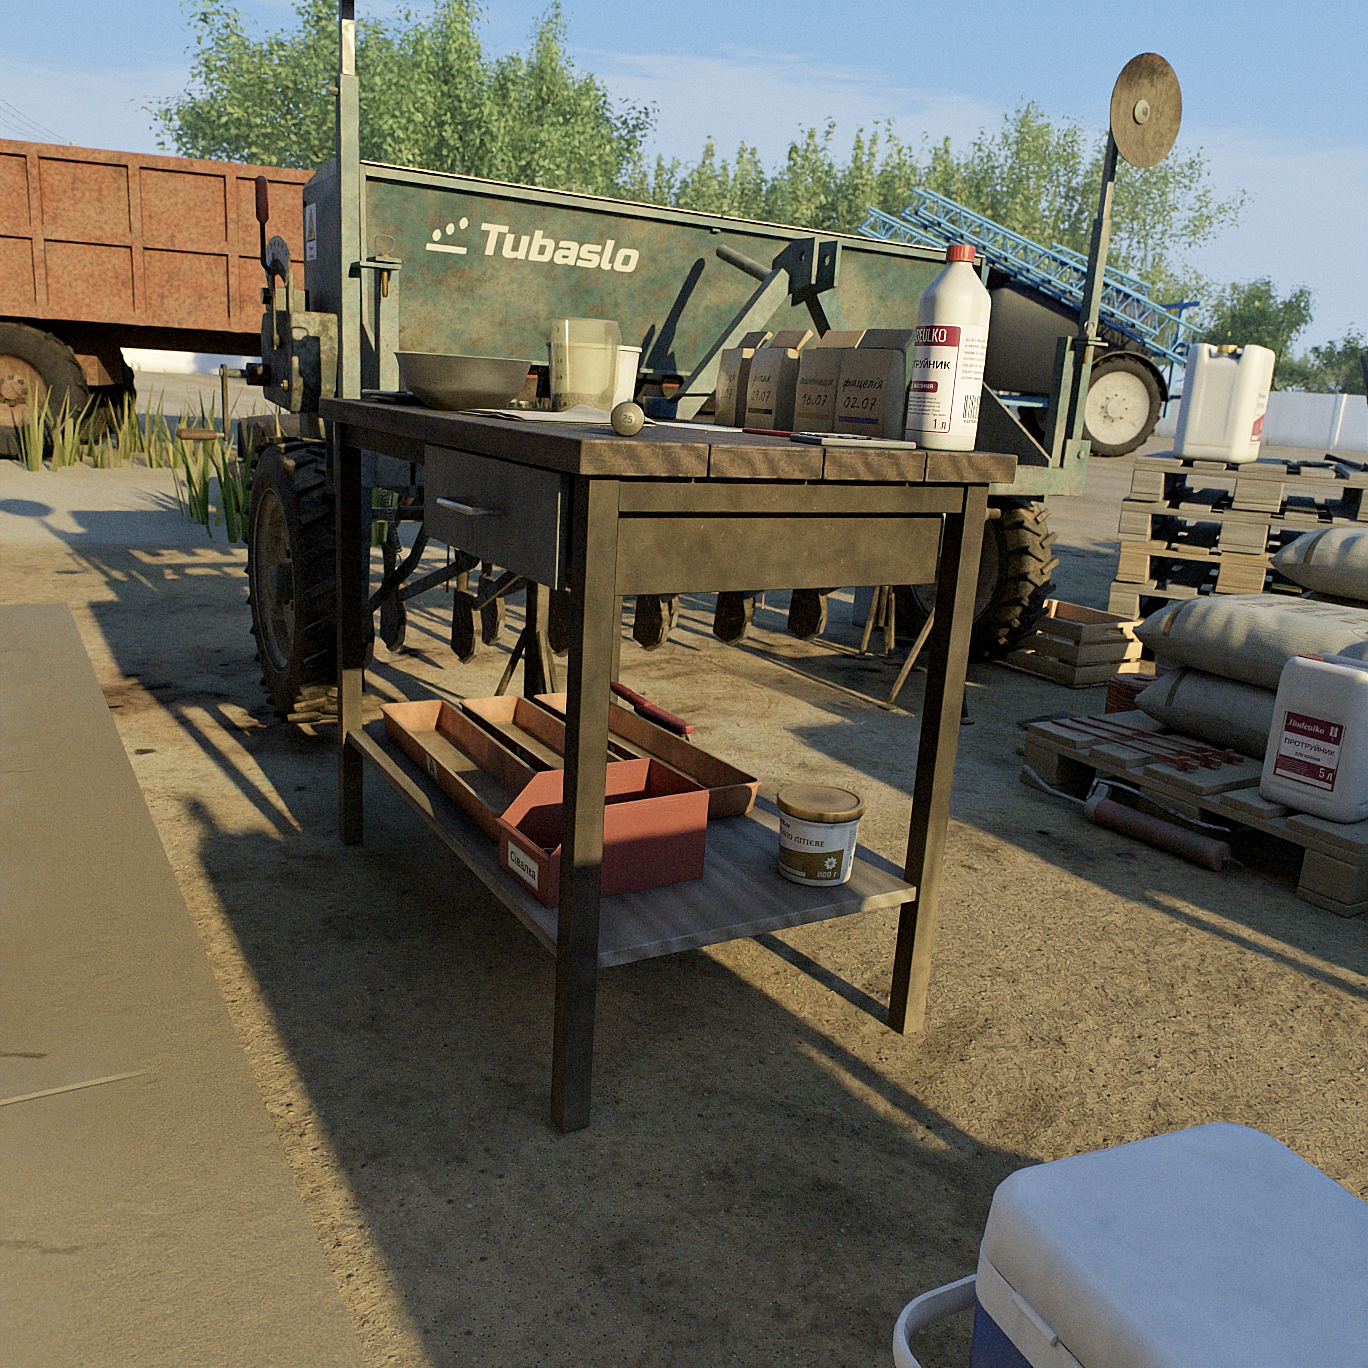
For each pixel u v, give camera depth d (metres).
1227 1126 0.894
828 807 1.563
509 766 1.868
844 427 1.587
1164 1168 0.838
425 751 1.867
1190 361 4.031
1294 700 2.235
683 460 1.219
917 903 1.597
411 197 2.669
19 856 2.034
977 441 3.563
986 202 44.712
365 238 2.589
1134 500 4.114
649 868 1.529
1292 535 4.736
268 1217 1.216
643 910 1.472
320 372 2.743
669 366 3.329
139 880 1.972
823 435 1.378
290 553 2.552
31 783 2.377
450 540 1.540
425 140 38.767
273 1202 1.238
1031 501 3.600
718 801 1.786
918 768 1.576
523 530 1.331
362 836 2.187
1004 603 3.614
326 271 2.841
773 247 3.173
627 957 1.375
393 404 1.876
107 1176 1.261
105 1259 1.146
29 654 3.365
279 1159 1.305
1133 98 3.114
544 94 42.337
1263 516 3.942
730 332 2.713
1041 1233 0.767
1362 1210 0.807
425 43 36.675
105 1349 1.043
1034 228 44.709
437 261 2.809
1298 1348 0.682
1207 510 4.013
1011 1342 0.788
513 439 1.301
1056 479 3.362
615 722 2.189
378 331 2.338
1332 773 2.189
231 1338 1.063
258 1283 1.128
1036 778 2.681
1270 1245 0.767
